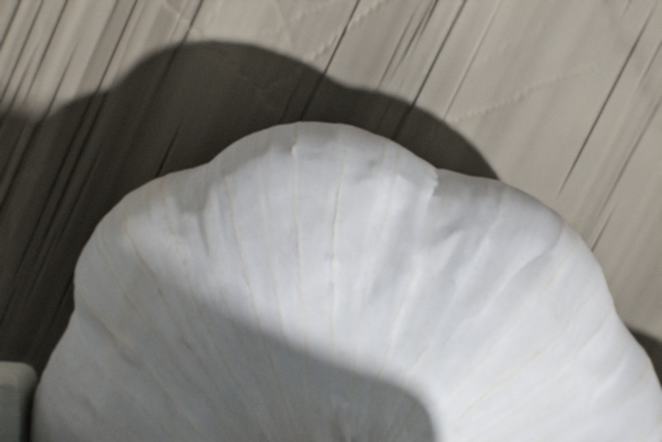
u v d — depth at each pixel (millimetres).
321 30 153
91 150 158
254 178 124
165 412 121
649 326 152
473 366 117
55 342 163
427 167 130
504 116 151
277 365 117
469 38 150
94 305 128
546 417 121
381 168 125
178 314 121
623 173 150
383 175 125
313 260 119
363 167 125
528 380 119
